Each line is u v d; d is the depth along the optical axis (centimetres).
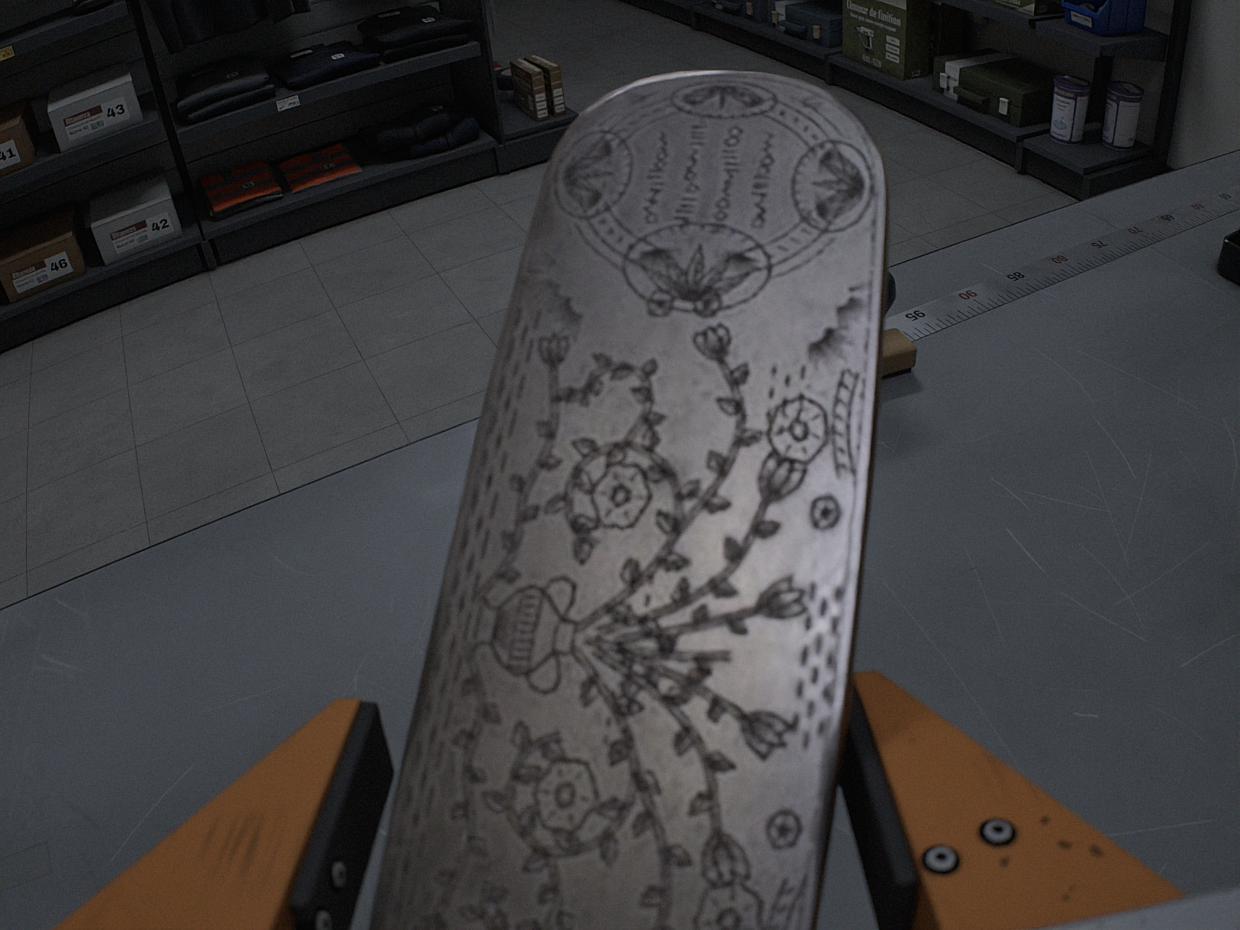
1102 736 37.4
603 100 12.6
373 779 10.2
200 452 211.0
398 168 292.4
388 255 274.8
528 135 308.9
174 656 45.4
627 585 10.0
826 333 10.7
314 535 51.4
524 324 11.4
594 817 9.2
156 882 7.8
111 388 236.5
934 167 292.3
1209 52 240.3
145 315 265.0
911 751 9.1
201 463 207.9
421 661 44.2
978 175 286.4
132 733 41.8
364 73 270.4
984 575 45.0
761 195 11.5
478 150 301.8
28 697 43.7
